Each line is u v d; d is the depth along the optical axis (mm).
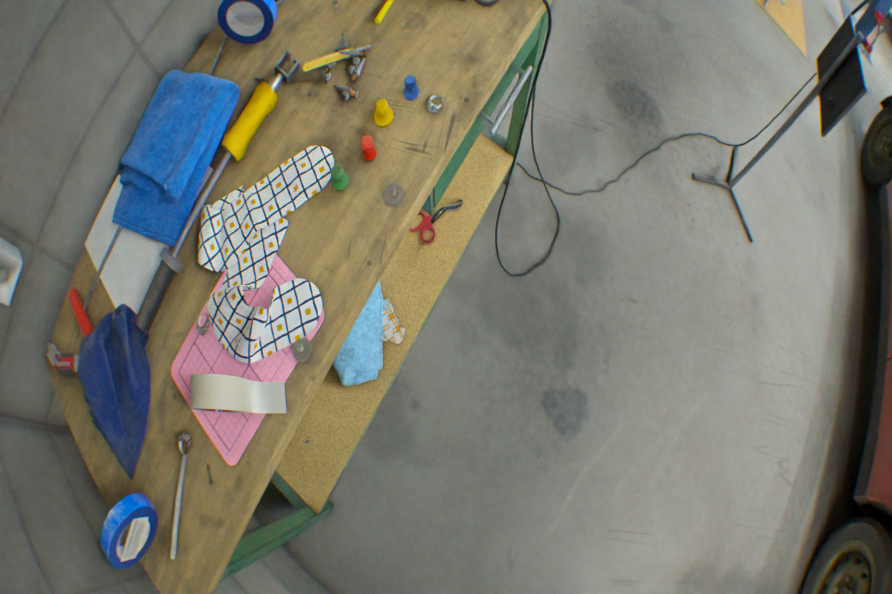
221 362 534
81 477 616
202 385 442
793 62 1751
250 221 566
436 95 614
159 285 530
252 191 584
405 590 1238
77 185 535
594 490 1293
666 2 1795
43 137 412
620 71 1667
